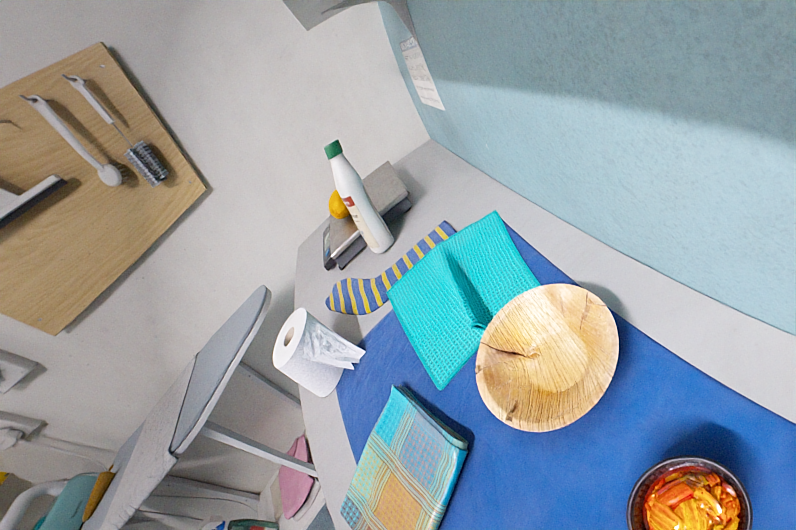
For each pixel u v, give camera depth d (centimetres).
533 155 41.8
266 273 31.7
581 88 27.1
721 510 18.1
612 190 35.5
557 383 29.9
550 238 47.2
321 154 48.6
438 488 17.4
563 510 20.0
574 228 48.8
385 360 28.0
